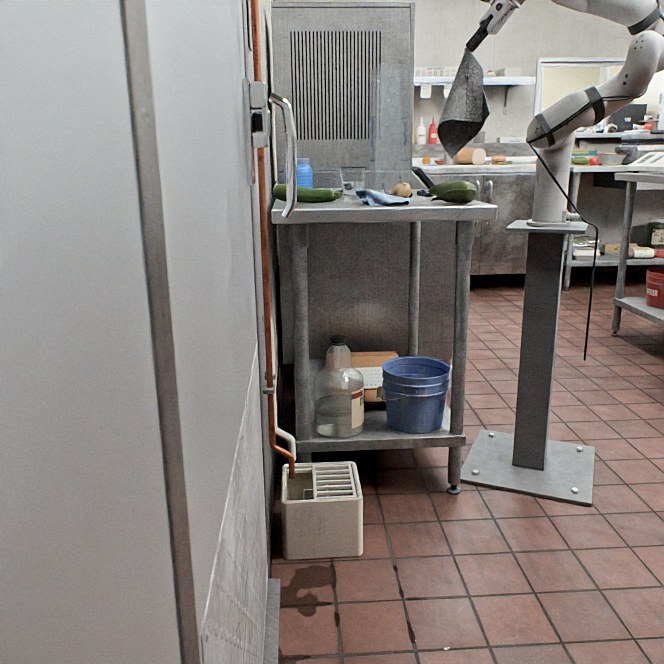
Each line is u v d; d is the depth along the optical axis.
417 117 5.020
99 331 0.287
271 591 1.511
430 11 4.817
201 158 0.622
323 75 2.389
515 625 1.397
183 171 0.518
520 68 4.711
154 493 0.385
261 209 1.432
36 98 0.224
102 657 0.279
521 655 1.314
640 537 1.709
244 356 1.051
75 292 0.258
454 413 1.861
